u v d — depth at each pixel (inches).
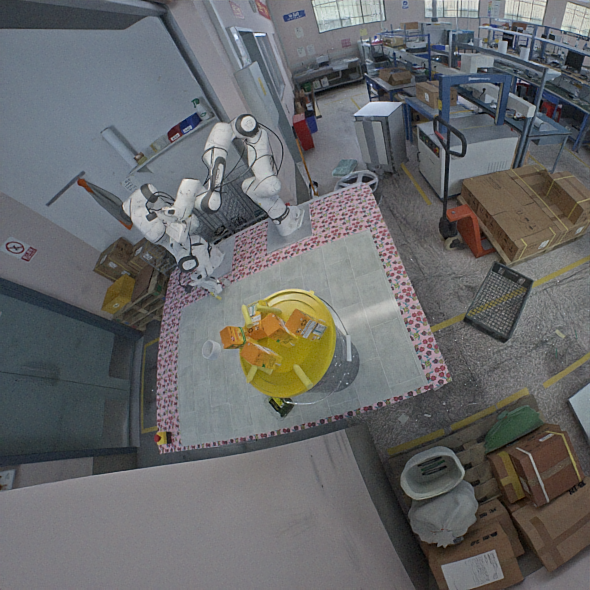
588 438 51.24
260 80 46.95
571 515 28.78
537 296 77.99
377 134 87.02
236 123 27.66
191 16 20.20
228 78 35.38
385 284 42.66
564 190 72.79
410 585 26.76
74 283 46.88
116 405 54.59
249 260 48.17
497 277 82.46
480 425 56.40
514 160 90.16
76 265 48.61
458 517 33.79
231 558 8.49
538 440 44.40
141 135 44.38
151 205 26.43
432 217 97.37
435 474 50.86
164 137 47.51
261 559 10.46
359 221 50.51
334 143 136.47
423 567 36.83
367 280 43.29
